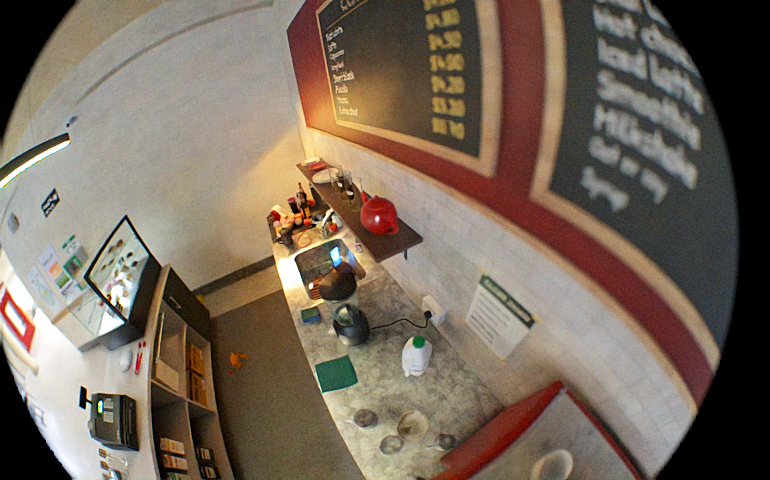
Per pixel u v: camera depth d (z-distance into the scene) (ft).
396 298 3.914
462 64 1.097
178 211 6.424
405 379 2.791
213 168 6.408
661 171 0.324
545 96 0.802
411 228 2.876
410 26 1.231
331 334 3.259
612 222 0.669
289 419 4.656
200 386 4.724
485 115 1.174
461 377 2.651
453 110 1.386
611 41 0.251
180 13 2.641
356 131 3.138
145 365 2.886
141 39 2.404
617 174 0.569
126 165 4.535
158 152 5.068
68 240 3.684
